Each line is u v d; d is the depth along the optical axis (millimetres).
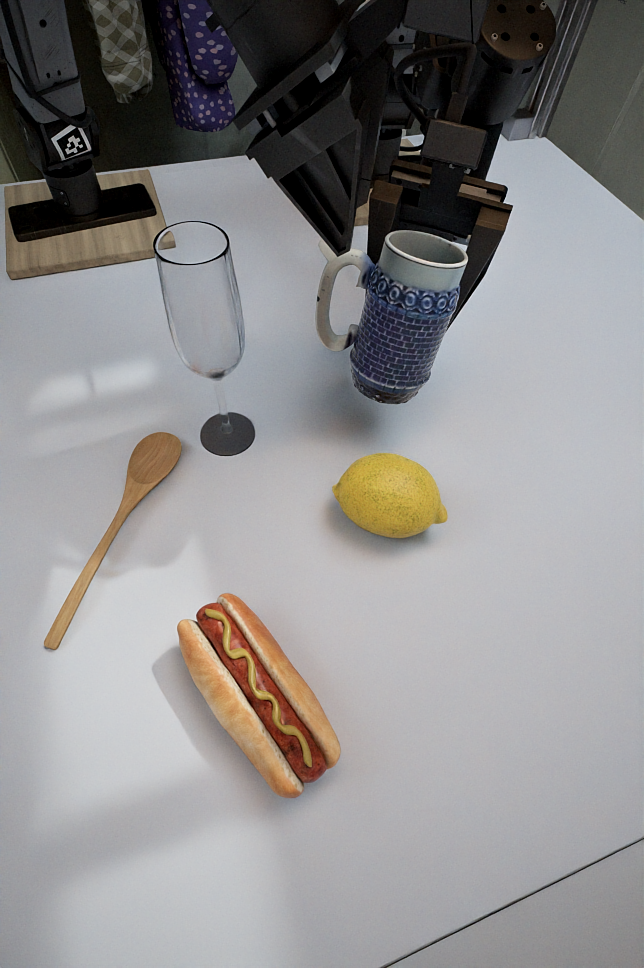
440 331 416
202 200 759
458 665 408
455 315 465
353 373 462
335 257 413
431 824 349
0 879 323
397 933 318
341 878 331
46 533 455
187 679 393
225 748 369
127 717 377
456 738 379
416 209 446
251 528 466
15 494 475
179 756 365
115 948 308
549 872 338
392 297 391
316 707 355
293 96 283
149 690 388
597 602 443
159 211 714
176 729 374
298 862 335
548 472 516
